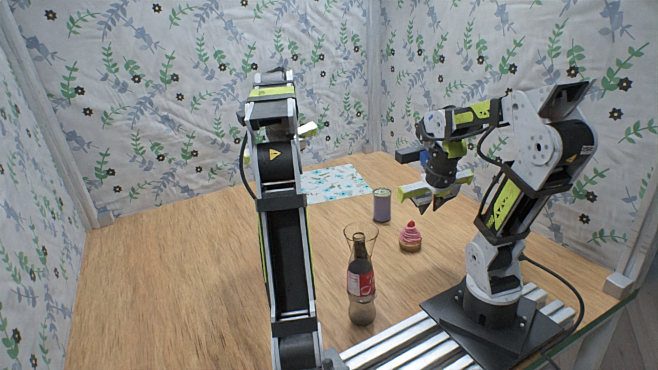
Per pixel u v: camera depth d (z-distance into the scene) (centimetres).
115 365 70.4
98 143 110.7
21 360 56.9
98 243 108.6
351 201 121.6
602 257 85.5
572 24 77.8
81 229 110.2
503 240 58.4
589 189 84.0
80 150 109.1
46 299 72.1
